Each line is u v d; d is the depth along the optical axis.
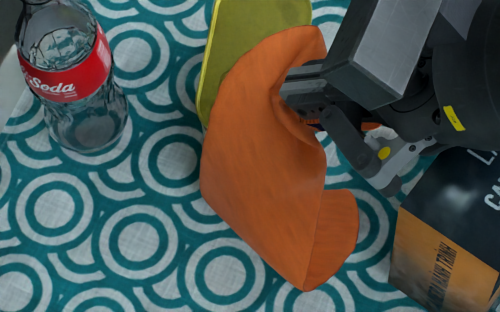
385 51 0.558
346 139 0.654
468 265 0.685
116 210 0.819
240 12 0.778
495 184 0.684
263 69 0.752
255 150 0.741
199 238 0.809
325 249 0.799
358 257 0.799
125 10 0.876
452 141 0.625
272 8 0.778
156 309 0.792
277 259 0.770
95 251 0.809
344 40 0.565
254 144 0.740
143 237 0.811
